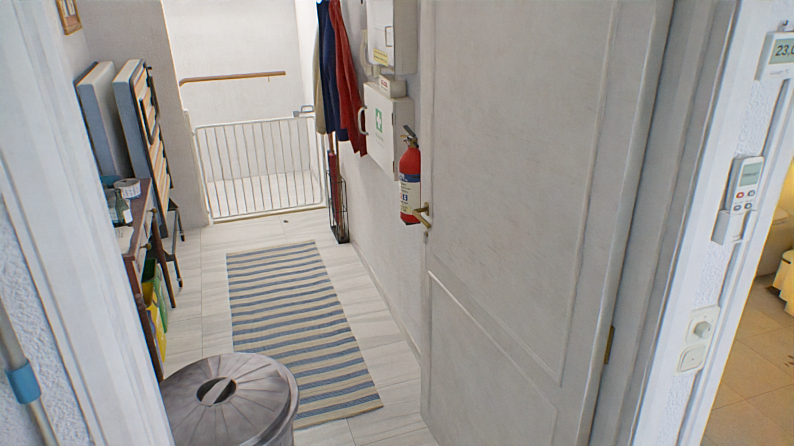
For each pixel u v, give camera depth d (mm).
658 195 964
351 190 3609
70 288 628
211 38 4516
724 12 799
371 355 2747
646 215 1017
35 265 610
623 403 1162
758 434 2250
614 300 1130
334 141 3900
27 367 633
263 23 4597
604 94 994
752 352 2720
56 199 584
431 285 1960
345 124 2914
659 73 924
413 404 2436
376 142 2464
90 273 633
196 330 2961
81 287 632
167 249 3824
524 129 1252
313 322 2999
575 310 1201
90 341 663
